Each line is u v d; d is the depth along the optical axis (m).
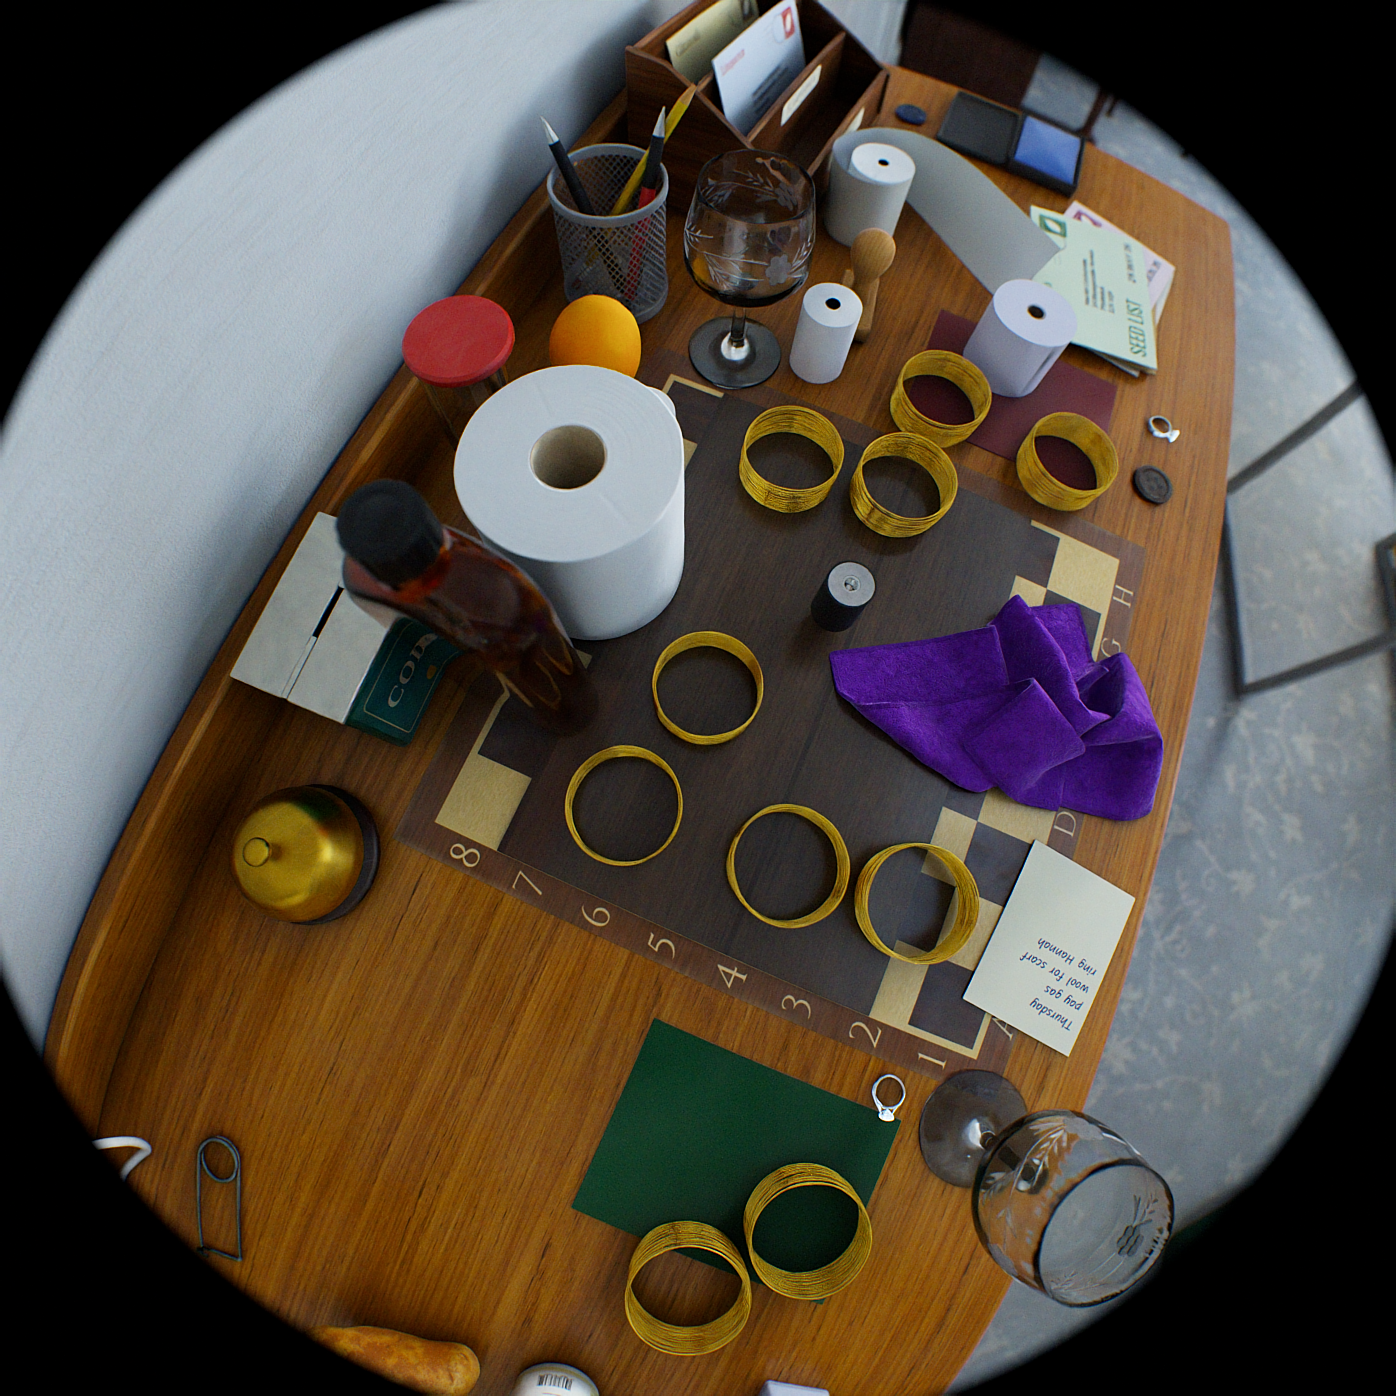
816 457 0.458
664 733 0.407
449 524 0.439
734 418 0.464
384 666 0.337
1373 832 1.155
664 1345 0.305
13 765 0.246
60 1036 0.295
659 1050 0.365
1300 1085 1.029
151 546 0.284
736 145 0.435
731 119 0.456
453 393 0.442
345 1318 0.317
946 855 0.372
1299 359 1.460
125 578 0.277
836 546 0.442
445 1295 0.326
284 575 0.332
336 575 0.332
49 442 0.211
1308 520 1.328
